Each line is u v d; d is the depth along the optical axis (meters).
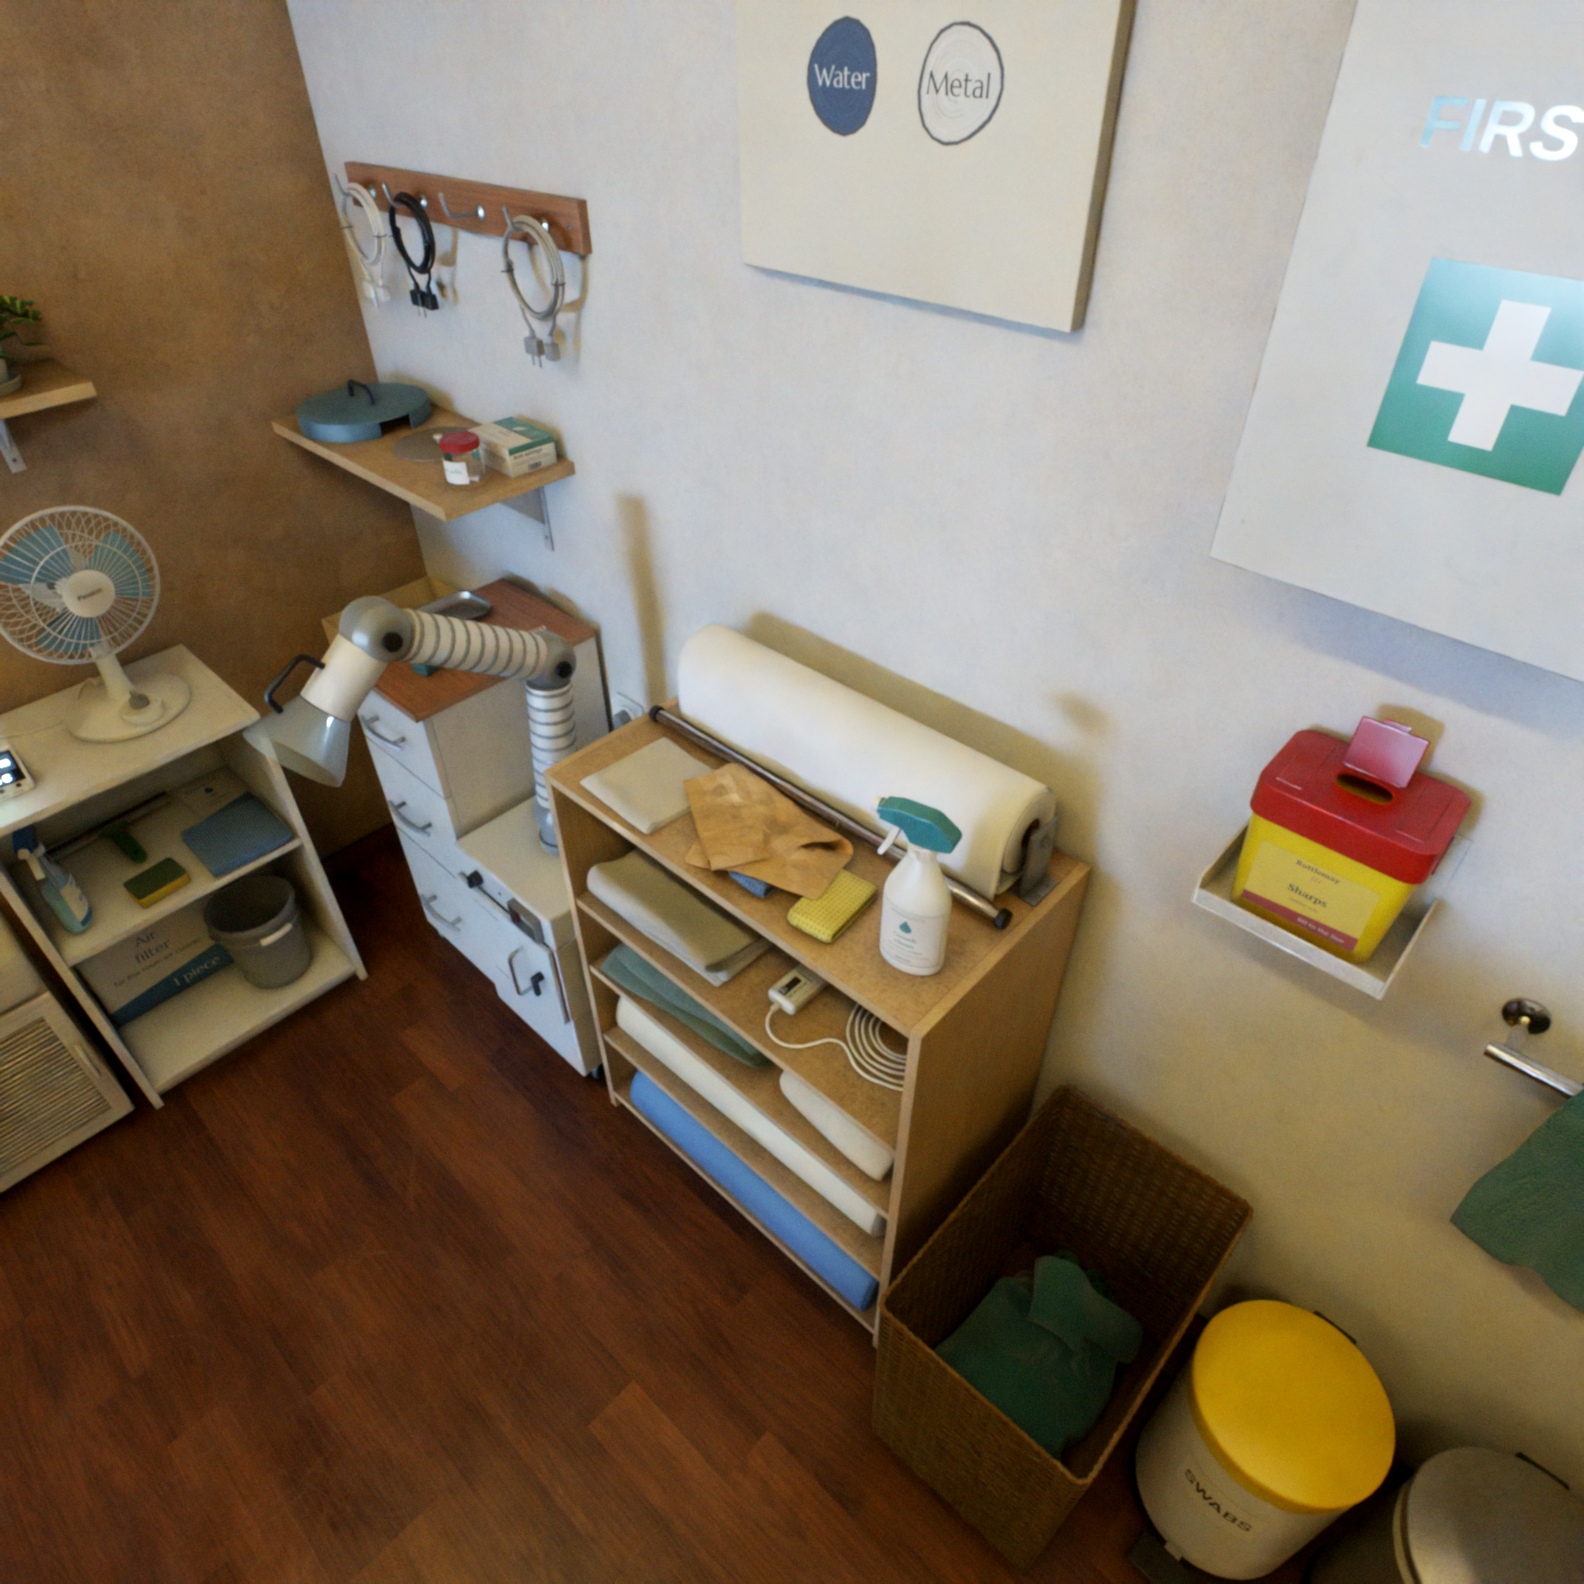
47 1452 1.530
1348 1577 1.253
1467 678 0.903
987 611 1.256
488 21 1.367
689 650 1.500
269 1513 1.472
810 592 1.467
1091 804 1.286
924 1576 1.412
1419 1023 1.102
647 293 1.407
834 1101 1.341
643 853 1.661
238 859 1.920
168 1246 1.792
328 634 2.185
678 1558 1.431
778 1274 1.753
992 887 1.249
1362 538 0.769
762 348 1.307
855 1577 1.412
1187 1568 1.404
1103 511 1.079
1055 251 0.953
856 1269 1.630
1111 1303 1.598
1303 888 0.982
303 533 2.108
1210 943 1.257
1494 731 0.907
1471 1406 1.312
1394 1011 1.118
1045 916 1.255
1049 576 1.167
